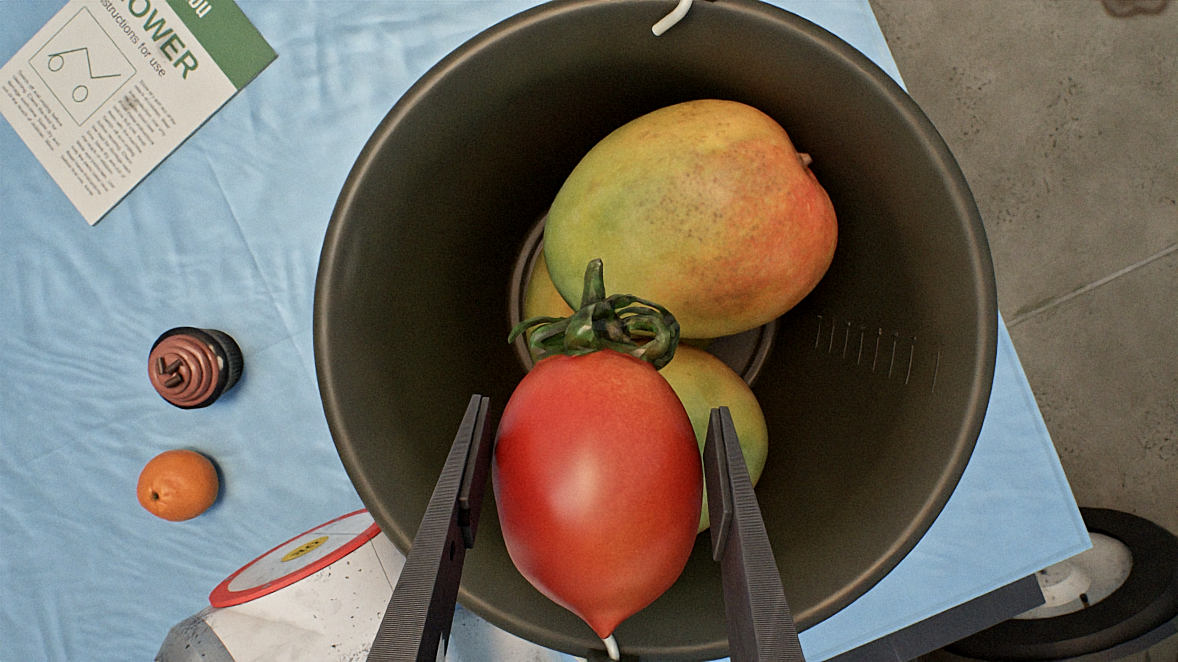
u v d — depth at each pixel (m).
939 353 0.350
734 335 0.569
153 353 0.547
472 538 0.165
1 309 0.602
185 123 0.577
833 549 0.361
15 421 0.610
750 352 0.570
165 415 0.603
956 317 0.342
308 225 0.583
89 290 0.597
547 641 0.355
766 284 0.353
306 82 0.574
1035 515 0.576
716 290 0.352
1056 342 1.279
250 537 0.608
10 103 0.582
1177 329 1.267
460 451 0.165
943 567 0.583
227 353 0.571
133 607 0.619
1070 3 1.229
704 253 0.341
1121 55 1.232
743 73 0.355
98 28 0.574
